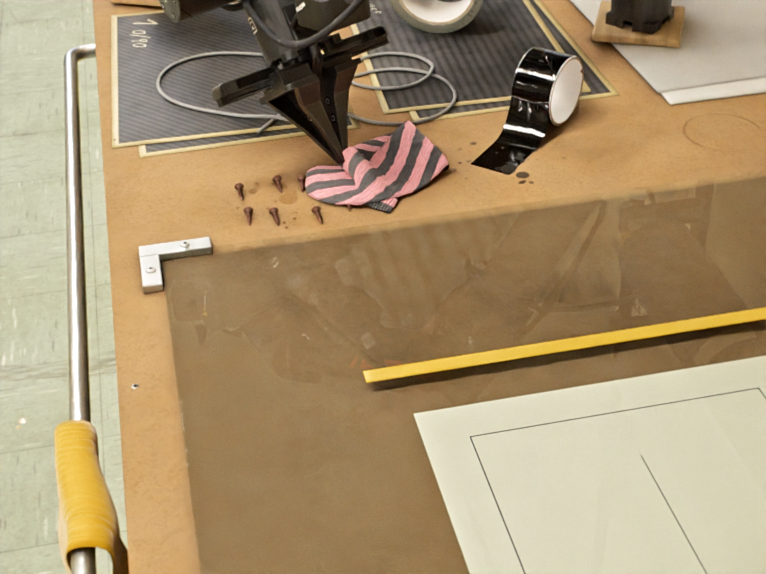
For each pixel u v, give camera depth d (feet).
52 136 9.876
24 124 10.051
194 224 3.330
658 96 3.854
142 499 2.508
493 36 4.229
